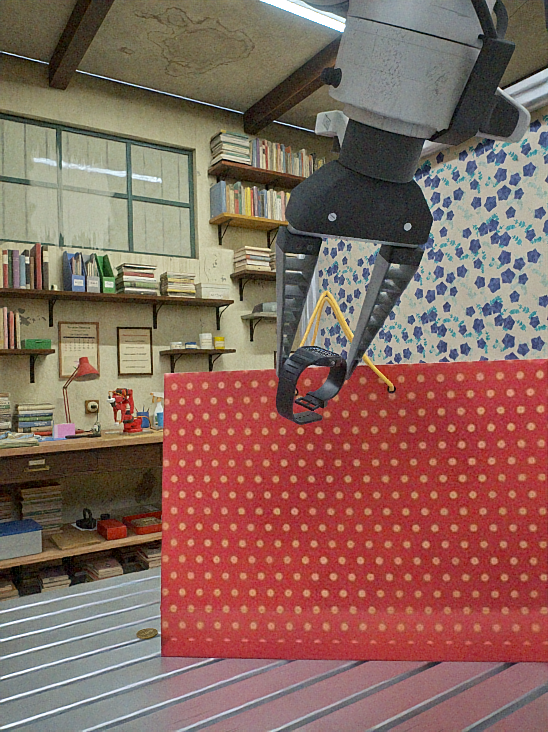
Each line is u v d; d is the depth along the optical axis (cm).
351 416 59.6
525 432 56.8
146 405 395.5
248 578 61.1
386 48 32.5
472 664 57.4
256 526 61.5
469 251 80.7
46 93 366.6
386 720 48.5
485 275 78.6
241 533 61.7
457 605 58.5
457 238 82.4
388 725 48.5
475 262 79.9
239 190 420.2
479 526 58.0
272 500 61.4
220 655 60.6
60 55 340.4
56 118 369.5
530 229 72.9
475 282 80.0
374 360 97.0
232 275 431.3
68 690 55.0
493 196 77.3
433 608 58.7
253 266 423.6
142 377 394.7
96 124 383.7
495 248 77.2
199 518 62.6
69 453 297.3
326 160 491.8
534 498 57.1
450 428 57.8
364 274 98.7
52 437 324.9
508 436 57.1
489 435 57.3
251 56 369.1
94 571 315.2
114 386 383.8
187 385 64.9
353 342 48.2
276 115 420.1
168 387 65.8
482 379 57.0
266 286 453.2
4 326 329.5
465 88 33.8
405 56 32.3
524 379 56.5
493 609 58.1
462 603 58.4
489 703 50.4
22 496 327.5
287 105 405.2
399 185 39.2
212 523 62.3
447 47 32.1
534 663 57.1
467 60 33.1
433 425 58.1
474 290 80.1
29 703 52.9
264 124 434.3
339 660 59.3
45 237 545.8
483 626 58.0
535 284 72.5
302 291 43.4
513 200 74.9
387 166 37.1
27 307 355.7
